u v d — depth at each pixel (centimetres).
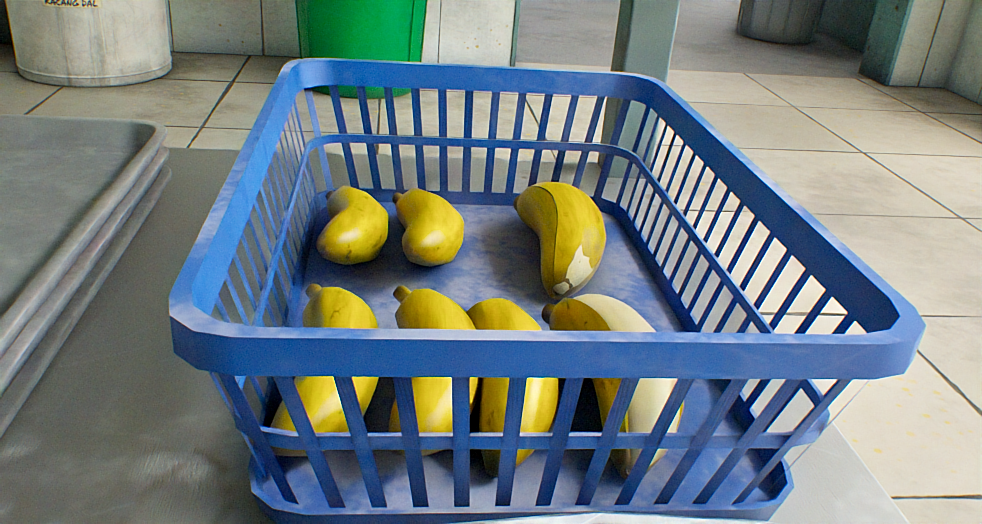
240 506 32.1
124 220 49.0
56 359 39.9
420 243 45.8
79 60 153.0
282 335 25.0
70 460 33.7
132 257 49.9
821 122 170.1
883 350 27.2
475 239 54.9
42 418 35.9
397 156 58.6
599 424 38.0
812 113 175.9
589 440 29.6
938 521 66.1
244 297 46.5
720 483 31.9
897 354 27.5
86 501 31.8
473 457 35.3
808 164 144.9
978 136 168.9
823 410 29.4
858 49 244.0
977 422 78.7
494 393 34.9
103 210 43.5
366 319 38.8
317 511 30.6
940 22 198.4
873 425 77.1
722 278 42.5
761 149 150.8
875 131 166.8
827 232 35.2
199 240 30.3
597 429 37.6
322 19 155.2
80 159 54.8
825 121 171.0
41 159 54.3
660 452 34.2
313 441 28.4
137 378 39.0
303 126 144.1
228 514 31.7
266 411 34.7
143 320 43.6
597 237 49.1
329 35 156.0
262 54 186.9
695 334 26.8
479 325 39.5
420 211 50.5
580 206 50.1
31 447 34.2
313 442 28.4
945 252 114.5
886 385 83.3
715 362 26.8
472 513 31.1
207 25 183.0
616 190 65.7
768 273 104.6
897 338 27.5
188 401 37.8
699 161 142.2
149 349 41.3
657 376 26.8
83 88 155.2
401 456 35.0
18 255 42.3
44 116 56.3
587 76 58.3
